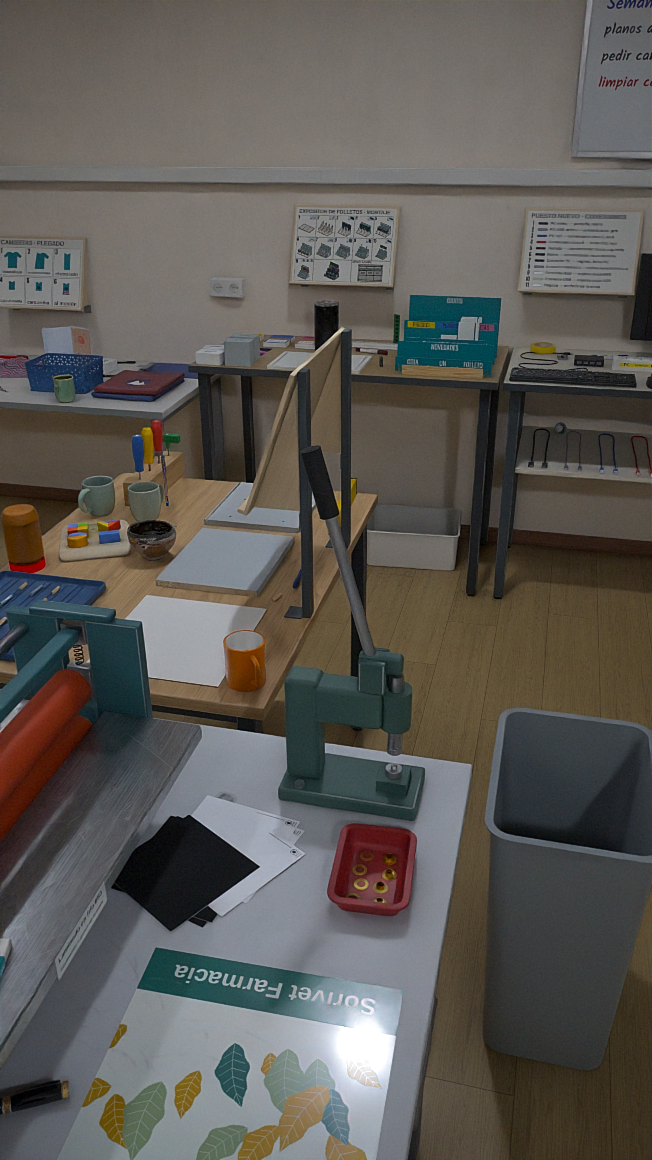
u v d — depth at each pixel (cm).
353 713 126.6
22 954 94.1
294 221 383.0
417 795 130.9
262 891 117.8
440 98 353.0
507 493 355.8
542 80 342.2
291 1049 97.9
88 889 101.8
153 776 119.1
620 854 161.9
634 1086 189.1
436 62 348.0
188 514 253.7
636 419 388.0
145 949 109.8
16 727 115.8
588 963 176.7
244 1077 95.1
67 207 407.5
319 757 132.3
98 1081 94.9
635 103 337.3
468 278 379.5
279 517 247.3
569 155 350.9
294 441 185.0
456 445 412.1
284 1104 92.5
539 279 363.1
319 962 107.9
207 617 201.4
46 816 112.5
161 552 224.3
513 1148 178.0
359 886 117.9
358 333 400.6
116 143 390.1
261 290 402.7
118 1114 91.7
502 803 208.1
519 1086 189.3
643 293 352.9
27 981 91.1
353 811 131.1
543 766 204.9
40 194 407.8
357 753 142.9
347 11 347.8
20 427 463.2
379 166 368.9
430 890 117.7
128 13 366.6
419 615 365.6
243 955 108.9
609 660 334.7
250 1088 94.1
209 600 209.1
